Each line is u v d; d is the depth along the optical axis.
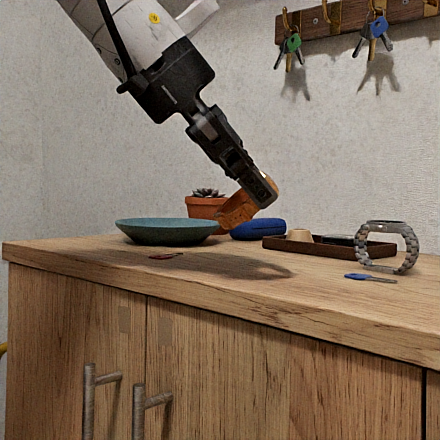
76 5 0.545
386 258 0.778
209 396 0.588
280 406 0.526
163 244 0.850
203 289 0.581
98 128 1.404
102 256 0.739
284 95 1.016
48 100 1.553
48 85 1.550
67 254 0.754
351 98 0.926
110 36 0.546
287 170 1.016
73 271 0.743
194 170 1.179
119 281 0.677
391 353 0.443
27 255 0.822
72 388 0.762
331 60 0.949
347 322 0.468
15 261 0.845
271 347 0.531
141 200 1.300
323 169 0.965
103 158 1.394
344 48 0.932
